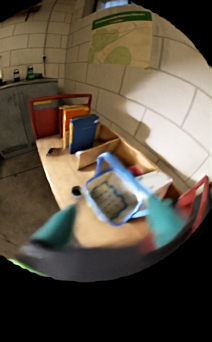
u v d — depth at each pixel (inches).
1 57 24.41
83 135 19.55
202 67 4.44
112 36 17.81
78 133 18.45
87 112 21.54
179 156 14.40
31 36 25.73
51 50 36.42
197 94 8.40
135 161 18.02
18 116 34.90
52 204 30.59
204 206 2.51
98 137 26.98
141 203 9.55
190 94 9.76
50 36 30.57
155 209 2.40
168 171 16.99
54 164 18.46
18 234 17.72
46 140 23.75
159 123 17.33
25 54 30.98
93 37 23.14
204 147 9.09
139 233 9.08
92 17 18.15
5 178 33.77
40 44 31.34
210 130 7.45
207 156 8.40
